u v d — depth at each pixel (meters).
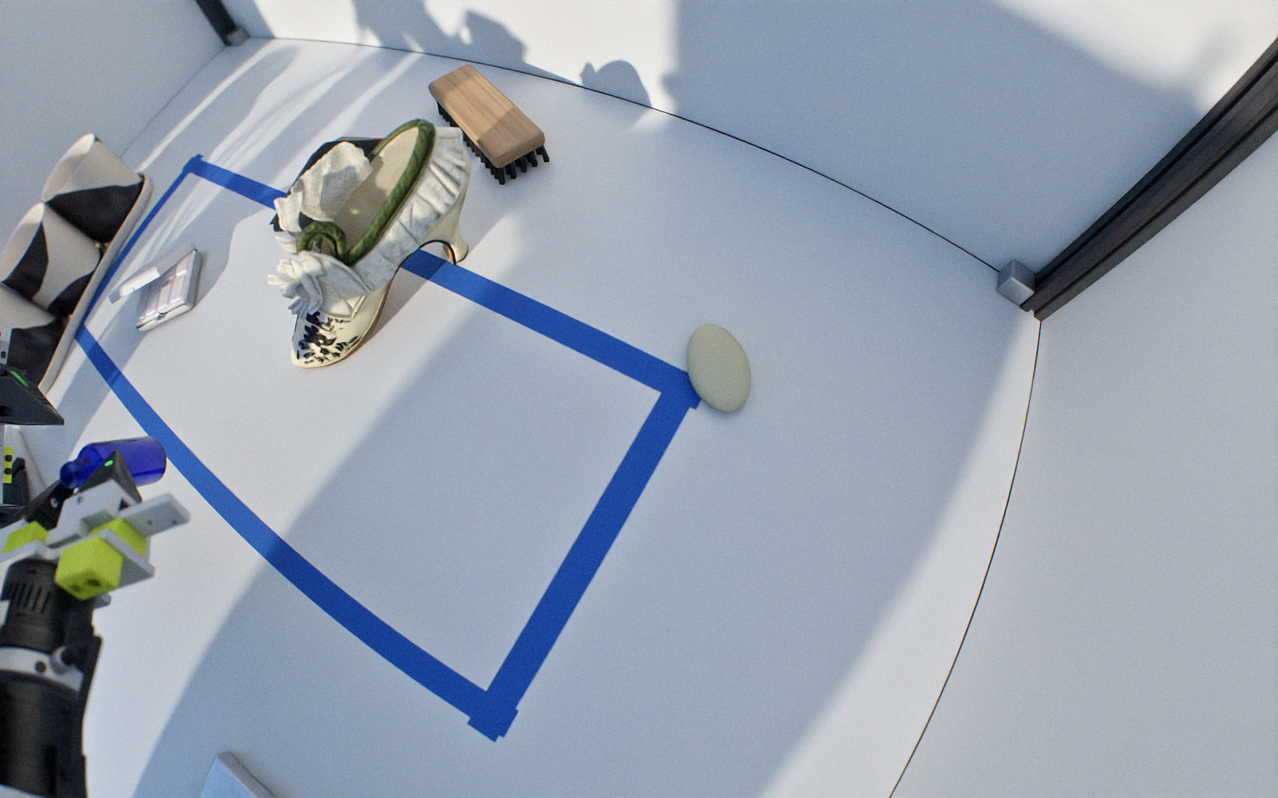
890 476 0.347
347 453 0.362
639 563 0.335
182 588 0.329
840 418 0.361
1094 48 0.185
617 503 0.347
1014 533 0.311
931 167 0.354
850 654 0.312
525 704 0.308
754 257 0.404
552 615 0.326
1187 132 0.176
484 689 0.311
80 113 0.414
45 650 0.120
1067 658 0.201
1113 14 0.158
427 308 0.397
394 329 0.393
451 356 0.384
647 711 0.306
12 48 0.251
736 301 0.391
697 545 0.338
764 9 0.306
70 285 0.393
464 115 0.414
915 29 0.257
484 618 0.326
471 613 0.327
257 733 0.296
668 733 0.301
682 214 0.418
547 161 0.439
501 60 0.482
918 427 0.358
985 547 0.328
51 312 0.397
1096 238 0.280
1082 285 0.318
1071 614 0.215
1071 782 0.150
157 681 0.303
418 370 0.381
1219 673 0.103
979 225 0.372
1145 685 0.140
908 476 0.347
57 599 0.140
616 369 0.376
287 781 0.285
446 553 0.339
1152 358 0.218
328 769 0.290
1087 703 0.170
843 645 0.314
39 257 0.335
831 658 0.312
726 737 0.299
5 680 0.103
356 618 0.325
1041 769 0.174
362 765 0.292
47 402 0.208
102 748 0.276
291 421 0.372
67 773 0.095
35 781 0.083
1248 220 0.142
